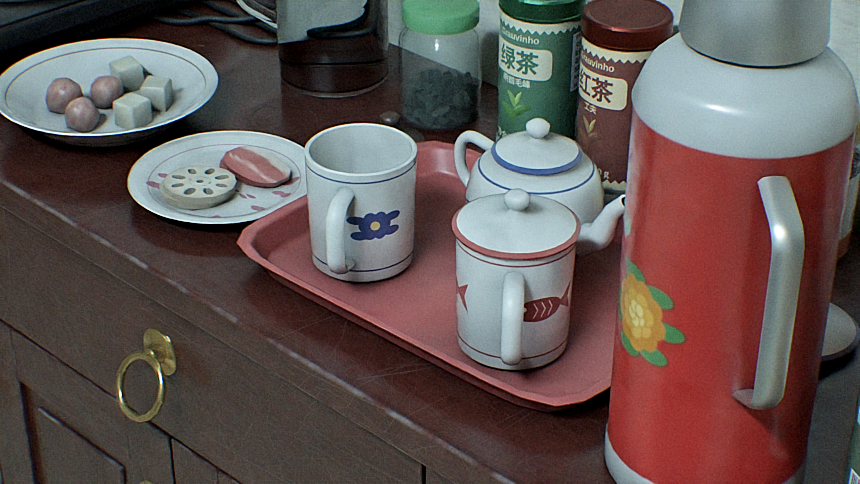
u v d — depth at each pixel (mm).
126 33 1653
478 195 1247
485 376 1116
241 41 1639
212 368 1291
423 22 1422
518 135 1263
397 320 1210
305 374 1173
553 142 1251
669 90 903
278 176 1368
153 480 1434
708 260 923
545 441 1091
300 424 1231
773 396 919
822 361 1161
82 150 1438
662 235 934
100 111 1485
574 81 1399
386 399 1129
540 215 1132
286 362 1184
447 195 1371
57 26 1567
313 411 1212
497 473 1062
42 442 1584
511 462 1071
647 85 921
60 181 1389
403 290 1245
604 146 1358
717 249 918
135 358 1338
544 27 1359
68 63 1536
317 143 1253
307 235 1313
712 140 887
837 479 1059
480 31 1567
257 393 1258
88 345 1424
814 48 888
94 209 1349
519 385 1142
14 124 1479
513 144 1250
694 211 913
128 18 1645
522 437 1094
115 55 1549
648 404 995
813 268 938
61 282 1415
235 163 1388
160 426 1388
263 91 1542
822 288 955
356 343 1187
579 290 1247
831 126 893
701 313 942
